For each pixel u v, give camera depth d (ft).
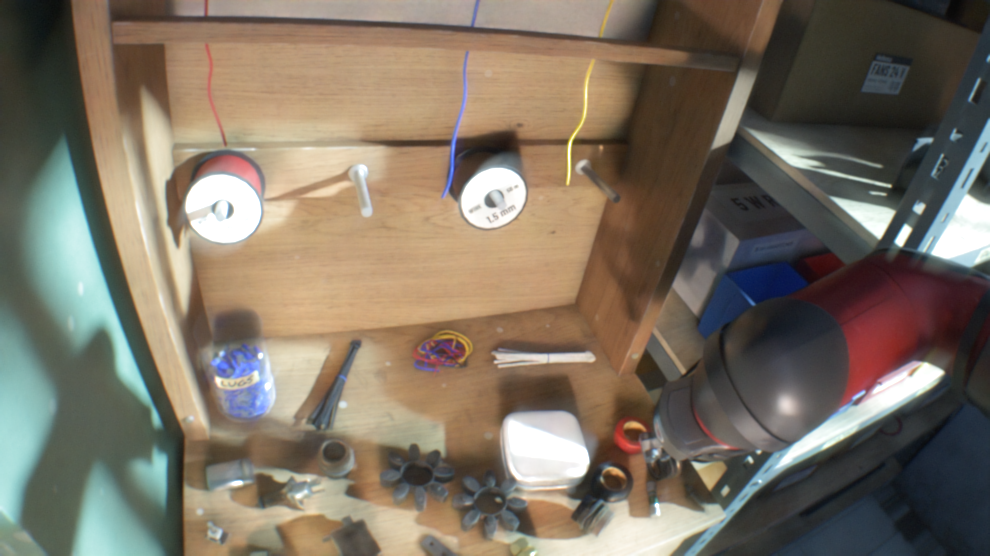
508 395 2.682
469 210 2.286
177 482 1.946
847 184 2.095
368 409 2.402
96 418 1.255
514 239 2.905
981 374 0.945
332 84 2.083
